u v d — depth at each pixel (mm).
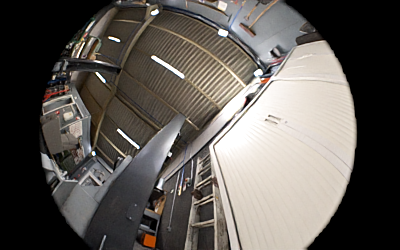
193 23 1423
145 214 1181
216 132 2080
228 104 2697
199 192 1028
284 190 175
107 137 3452
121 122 3491
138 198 350
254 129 527
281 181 208
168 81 2760
